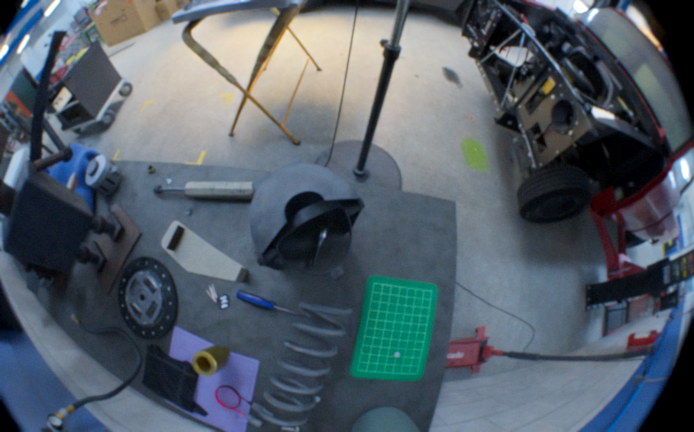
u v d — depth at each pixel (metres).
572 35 0.720
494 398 0.800
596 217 1.215
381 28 2.452
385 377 0.545
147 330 0.538
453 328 1.334
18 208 0.177
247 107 1.865
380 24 2.500
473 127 1.897
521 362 1.213
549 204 1.345
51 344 0.335
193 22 0.816
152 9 2.475
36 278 0.409
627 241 1.311
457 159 1.757
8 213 0.149
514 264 1.479
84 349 0.476
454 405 0.821
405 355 0.567
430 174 1.695
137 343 0.531
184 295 0.600
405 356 0.566
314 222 0.687
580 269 1.457
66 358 0.351
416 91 2.005
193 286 0.611
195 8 0.679
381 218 0.697
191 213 0.684
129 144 1.750
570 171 0.984
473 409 0.733
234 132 1.772
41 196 0.250
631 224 0.818
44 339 0.316
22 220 0.196
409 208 0.710
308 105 1.877
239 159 1.687
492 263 1.481
